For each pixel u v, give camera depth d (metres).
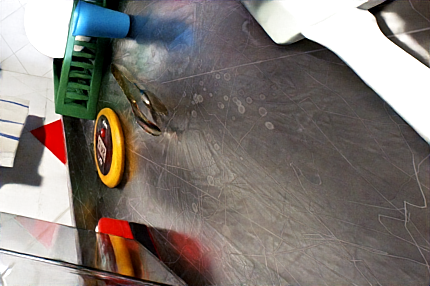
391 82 0.069
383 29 0.077
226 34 0.145
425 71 0.064
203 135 0.150
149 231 0.192
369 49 0.075
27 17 0.629
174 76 0.195
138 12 0.302
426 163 0.065
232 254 0.117
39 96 0.738
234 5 0.143
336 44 0.084
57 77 0.681
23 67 1.005
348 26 0.081
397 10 0.075
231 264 0.116
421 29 0.069
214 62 0.152
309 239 0.087
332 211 0.082
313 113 0.093
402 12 0.074
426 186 0.064
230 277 0.116
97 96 0.425
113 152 0.271
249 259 0.108
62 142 0.475
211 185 0.137
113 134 0.282
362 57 0.077
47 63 1.000
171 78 0.199
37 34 0.604
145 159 0.219
